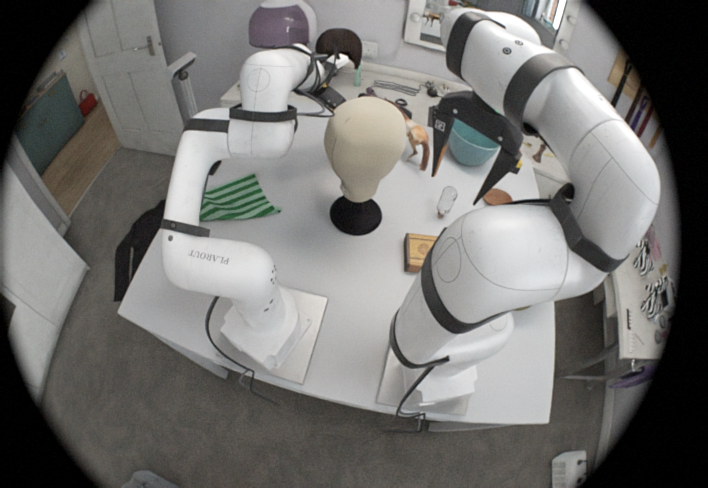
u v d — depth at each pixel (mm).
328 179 884
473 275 194
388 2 1171
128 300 654
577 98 164
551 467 1058
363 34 1361
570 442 1125
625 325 767
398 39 1336
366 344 639
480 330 353
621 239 146
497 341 355
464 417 548
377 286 713
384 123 536
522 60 184
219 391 1340
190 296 676
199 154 418
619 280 877
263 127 402
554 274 184
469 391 496
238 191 849
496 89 211
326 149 591
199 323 643
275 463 1164
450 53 254
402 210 835
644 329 746
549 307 686
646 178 117
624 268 909
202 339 623
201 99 1951
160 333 620
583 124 158
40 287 1145
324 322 663
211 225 786
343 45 1066
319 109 1076
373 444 1238
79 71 2377
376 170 588
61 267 1333
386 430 794
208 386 1347
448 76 1427
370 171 586
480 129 370
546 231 186
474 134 961
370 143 537
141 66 1499
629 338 729
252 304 426
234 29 1450
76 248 1713
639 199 124
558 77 178
